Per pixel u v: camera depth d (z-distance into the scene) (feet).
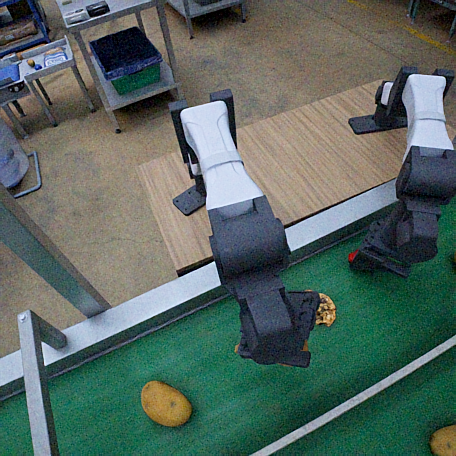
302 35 10.007
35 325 1.820
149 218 6.464
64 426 1.997
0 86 7.516
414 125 1.803
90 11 6.075
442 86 1.877
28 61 7.836
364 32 9.768
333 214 2.490
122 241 6.218
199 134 1.438
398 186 1.769
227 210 1.245
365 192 2.577
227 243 1.139
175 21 11.605
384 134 3.208
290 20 10.690
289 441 1.680
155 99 8.804
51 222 6.697
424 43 9.113
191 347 2.204
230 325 2.262
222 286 2.287
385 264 2.058
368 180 2.896
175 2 10.819
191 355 2.174
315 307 1.566
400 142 3.123
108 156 7.674
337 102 3.570
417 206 1.709
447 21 9.770
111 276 5.808
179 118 1.562
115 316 2.211
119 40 8.487
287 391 1.986
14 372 2.058
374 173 2.935
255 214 1.188
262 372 2.065
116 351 2.241
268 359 1.191
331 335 2.147
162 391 1.895
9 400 2.118
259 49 9.761
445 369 1.945
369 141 3.173
